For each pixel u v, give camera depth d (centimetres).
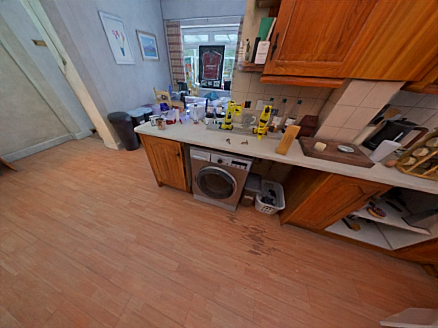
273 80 88.6
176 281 107.9
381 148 87.6
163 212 157.3
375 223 134.9
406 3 60.3
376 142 102.2
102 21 189.9
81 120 291.0
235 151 102.4
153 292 102.4
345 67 73.0
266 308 97.3
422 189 74.9
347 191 93.7
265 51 80.6
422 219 96.6
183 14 272.2
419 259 110.3
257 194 154.9
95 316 92.0
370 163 83.4
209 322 91.3
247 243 132.5
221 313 94.7
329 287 107.6
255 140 113.1
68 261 116.6
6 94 204.8
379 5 58.1
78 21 168.6
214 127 126.4
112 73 221.8
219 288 105.3
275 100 119.3
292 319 93.4
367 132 100.8
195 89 340.3
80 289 102.6
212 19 262.2
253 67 89.7
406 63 70.6
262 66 85.7
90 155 247.2
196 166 130.0
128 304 97.0
